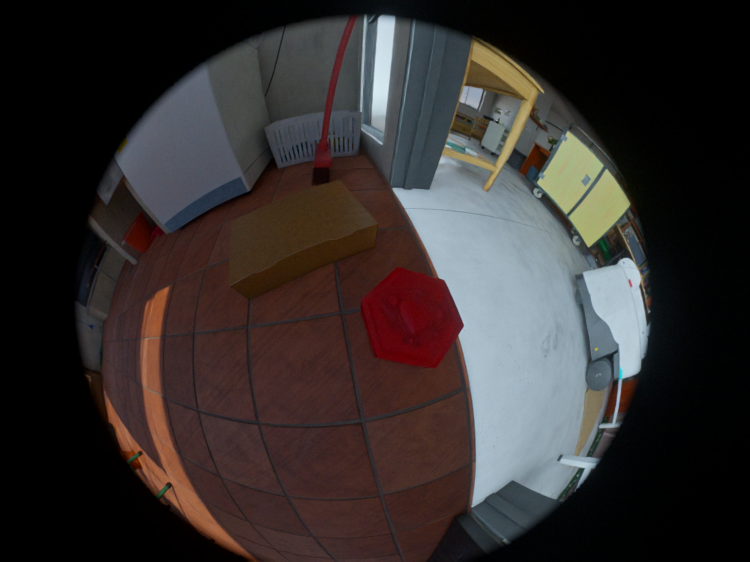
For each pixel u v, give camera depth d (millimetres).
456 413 229
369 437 216
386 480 173
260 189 490
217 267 339
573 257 507
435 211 435
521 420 197
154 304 279
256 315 293
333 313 305
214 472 116
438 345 226
